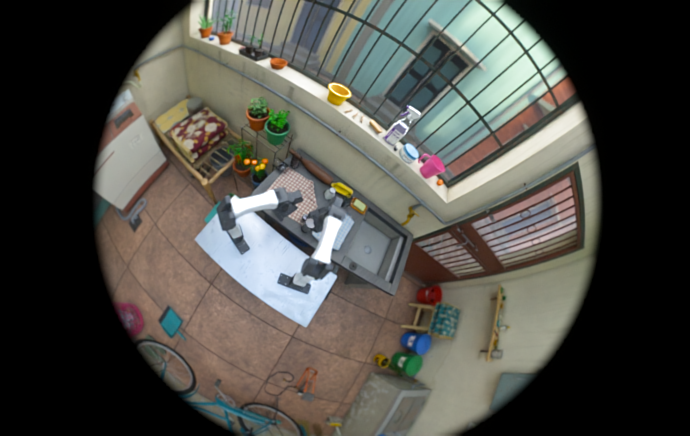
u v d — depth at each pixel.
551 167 0.448
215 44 0.694
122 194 0.688
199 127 1.033
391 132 0.875
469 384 0.751
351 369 1.312
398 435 0.574
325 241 0.637
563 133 0.317
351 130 0.934
